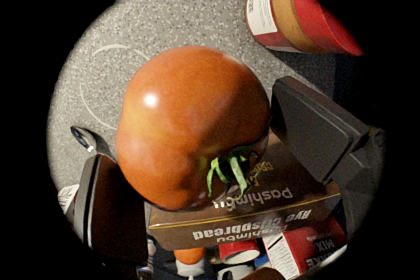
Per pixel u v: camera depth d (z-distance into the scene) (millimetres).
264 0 94
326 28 64
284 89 56
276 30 101
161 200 53
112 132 196
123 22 132
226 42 157
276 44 123
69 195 214
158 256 448
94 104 172
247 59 170
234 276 479
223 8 139
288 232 217
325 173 52
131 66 157
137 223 57
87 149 193
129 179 51
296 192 131
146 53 152
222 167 58
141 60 155
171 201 53
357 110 1346
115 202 50
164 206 56
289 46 109
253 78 55
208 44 156
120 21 131
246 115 52
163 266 513
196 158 51
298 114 54
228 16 143
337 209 1407
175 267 486
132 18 131
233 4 138
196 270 368
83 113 175
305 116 51
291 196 128
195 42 154
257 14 112
